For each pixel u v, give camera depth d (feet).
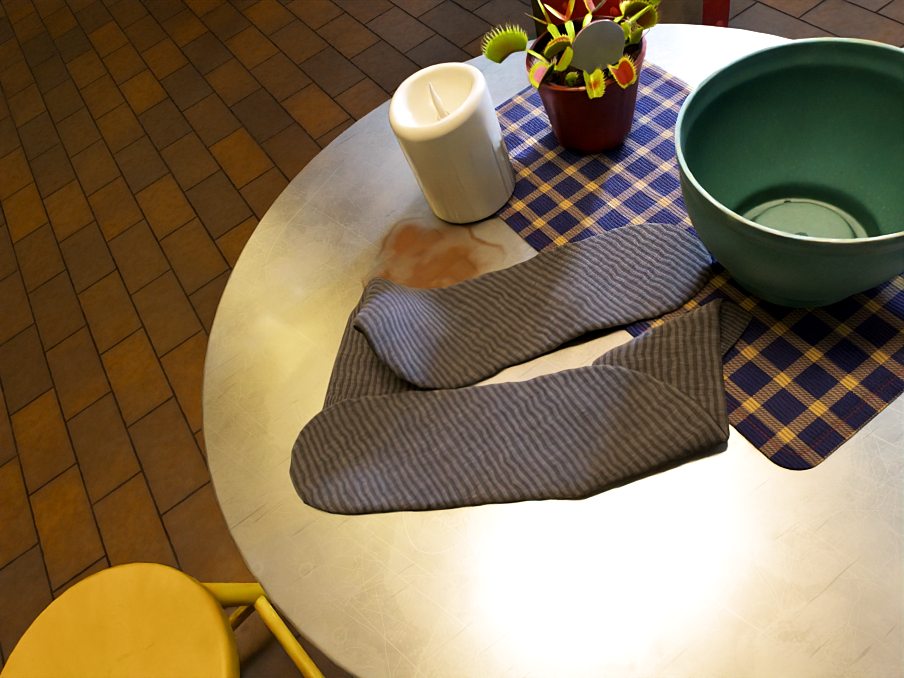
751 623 1.137
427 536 1.358
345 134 2.127
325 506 1.433
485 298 1.625
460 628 1.247
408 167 1.970
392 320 1.510
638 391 1.375
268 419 1.606
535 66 1.618
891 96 1.335
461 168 1.620
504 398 1.468
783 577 1.163
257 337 1.754
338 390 1.584
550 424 1.405
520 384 1.476
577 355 1.499
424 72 1.640
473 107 1.522
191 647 2.277
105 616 2.417
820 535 1.184
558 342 1.506
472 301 1.628
